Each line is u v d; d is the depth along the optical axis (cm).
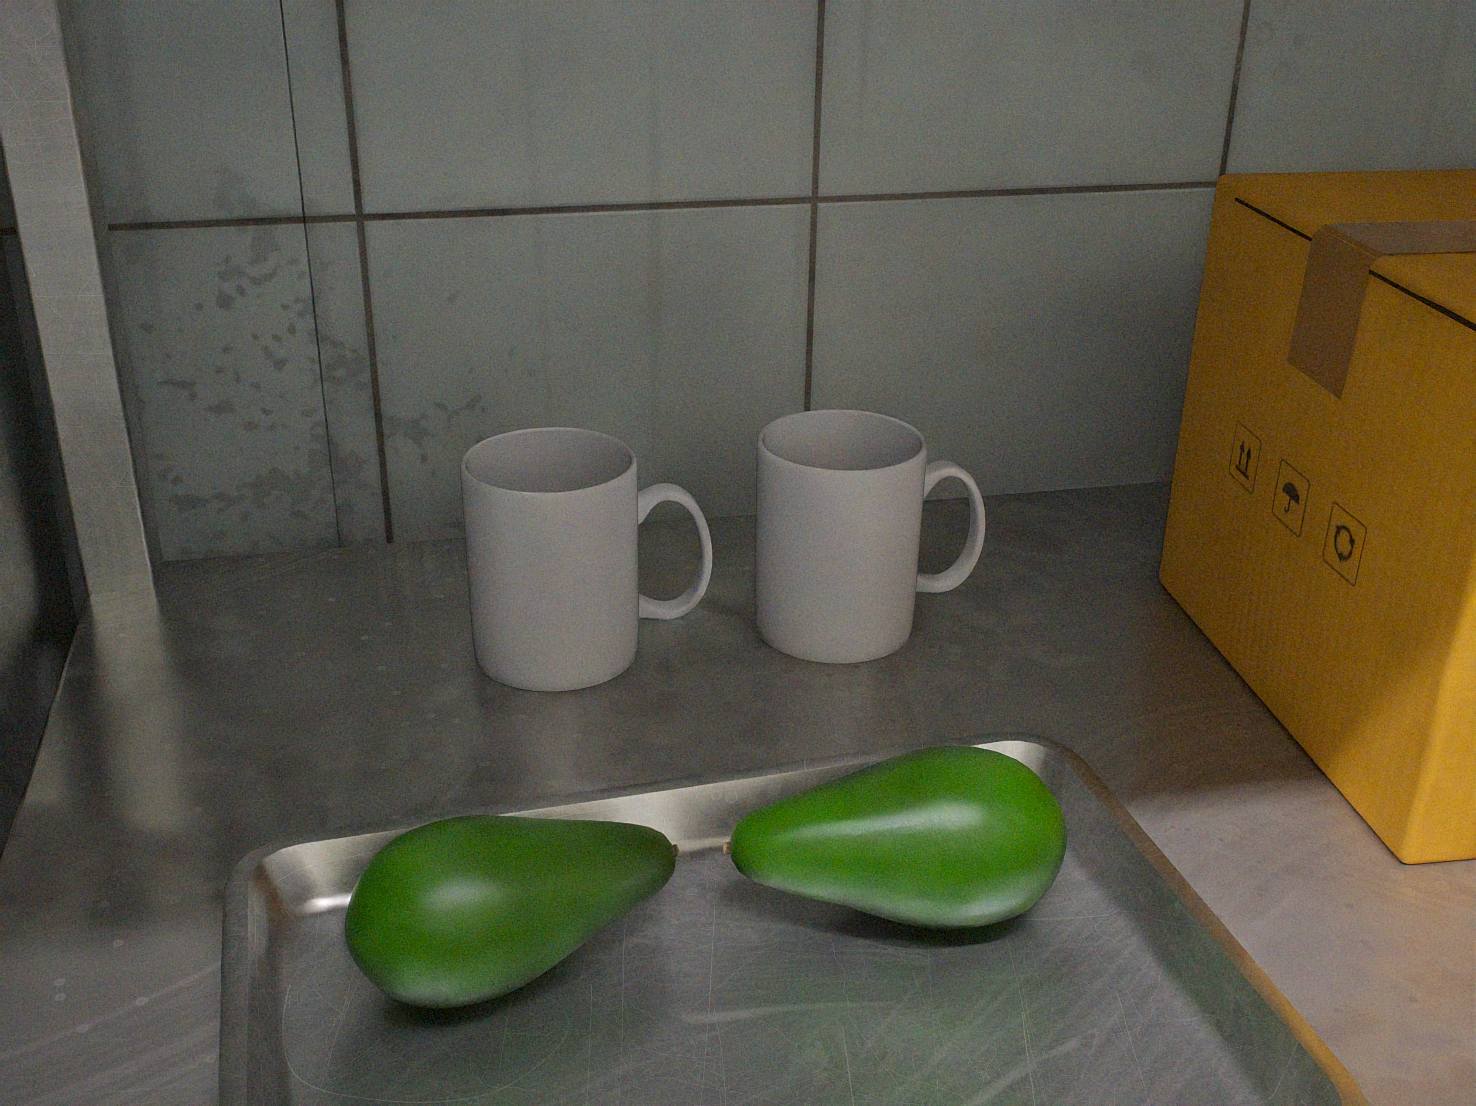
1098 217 92.0
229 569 84.2
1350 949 57.6
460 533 91.9
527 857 52.3
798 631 75.6
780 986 55.2
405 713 71.3
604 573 71.5
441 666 75.2
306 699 72.3
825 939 57.5
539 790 66.0
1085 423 97.9
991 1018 53.9
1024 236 91.5
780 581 75.2
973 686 74.2
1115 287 94.2
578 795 61.4
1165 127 90.5
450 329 86.5
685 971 55.8
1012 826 54.6
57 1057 51.8
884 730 70.6
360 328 85.4
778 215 87.7
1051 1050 52.5
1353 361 63.1
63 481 85.5
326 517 89.7
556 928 52.3
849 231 89.0
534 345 87.9
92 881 60.1
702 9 82.0
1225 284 74.2
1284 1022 50.5
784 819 55.7
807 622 75.2
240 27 77.5
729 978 55.5
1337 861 62.3
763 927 58.0
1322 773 68.0
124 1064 51.6
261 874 57.2
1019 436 97.3
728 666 75.6
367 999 54.3
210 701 72.1
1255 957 57.1
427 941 50.3
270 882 57.5
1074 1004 54.6
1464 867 62.1
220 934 57.5
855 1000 54.6
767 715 71.6
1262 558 71.6
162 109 78.4
